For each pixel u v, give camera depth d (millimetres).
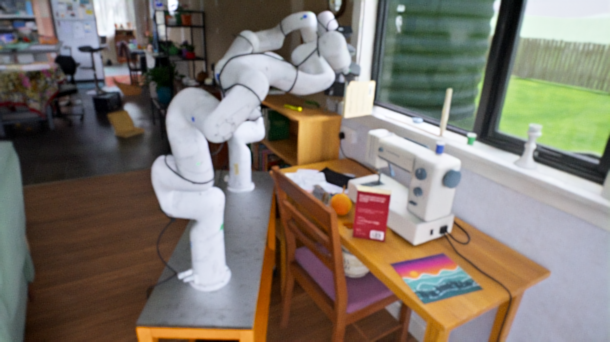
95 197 3013
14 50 4591
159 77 4285
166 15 4233
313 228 1351
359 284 1493
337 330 1400
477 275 1118
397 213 1293
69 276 2112
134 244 2435
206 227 1033
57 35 7615
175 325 977
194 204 1010
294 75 950
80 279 2094
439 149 1223
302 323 1870
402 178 1738
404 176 1724
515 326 1324
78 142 4219
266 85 853
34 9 6584
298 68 948
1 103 4028
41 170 3460
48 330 1747
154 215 2790
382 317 1928
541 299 1222
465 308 986
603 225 1016
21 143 4116
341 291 1328
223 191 1718
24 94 4171
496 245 1274
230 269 1199
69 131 4579
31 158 3722
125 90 6521
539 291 1225
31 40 5782
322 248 1716
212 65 3357
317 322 1880
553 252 1165
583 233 1077
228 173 1912
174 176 940
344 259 1502
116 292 2013
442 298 1017
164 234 2560
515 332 1327
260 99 848
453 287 1061
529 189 1192
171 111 869
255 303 1062
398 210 1306
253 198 1666
